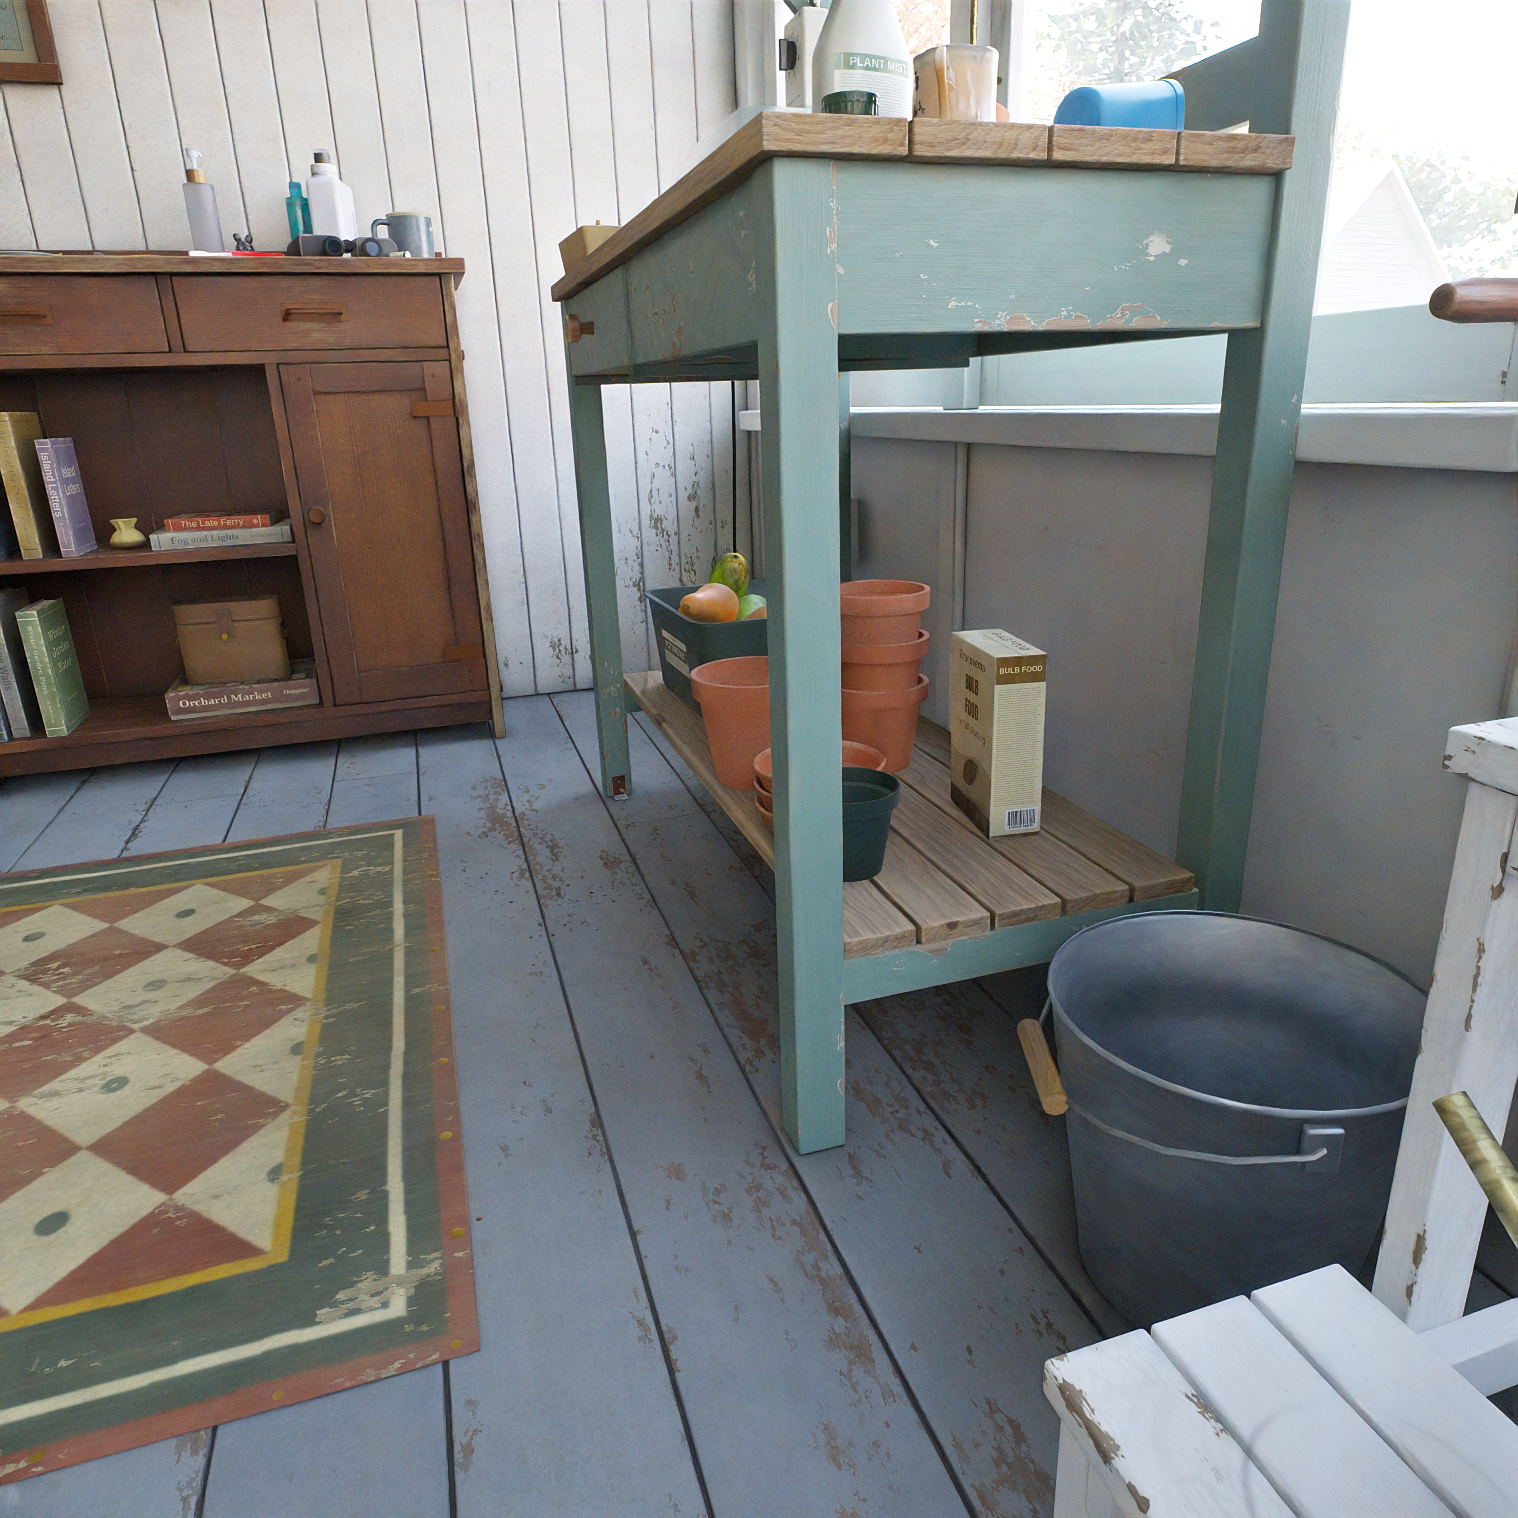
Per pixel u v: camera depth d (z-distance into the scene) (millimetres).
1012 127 708
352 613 1980
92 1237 861
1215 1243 674
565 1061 1073
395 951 1300
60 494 1795
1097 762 1310
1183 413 1001
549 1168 924
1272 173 796
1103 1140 708
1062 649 1352
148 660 2144
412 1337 757
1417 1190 458
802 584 770
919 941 910
